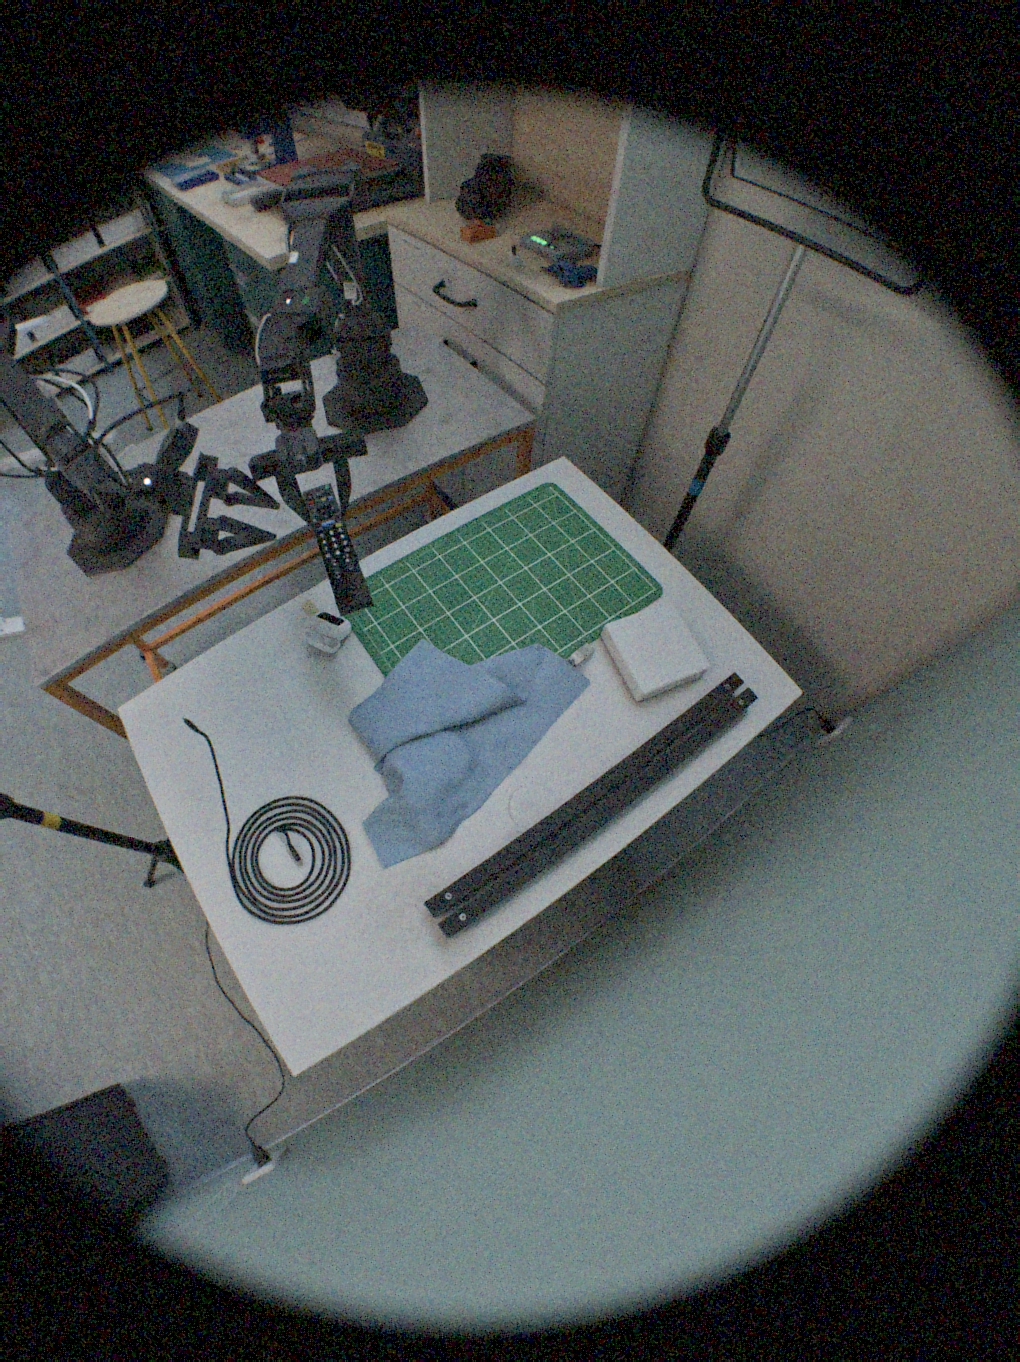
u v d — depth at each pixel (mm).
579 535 852
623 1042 493
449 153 952
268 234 1091
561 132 879
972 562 774
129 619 776
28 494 1975
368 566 835
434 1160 483
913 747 622
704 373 1063
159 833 1396
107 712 909
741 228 767
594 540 847
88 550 827
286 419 553
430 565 830
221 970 1255
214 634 1648
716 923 639
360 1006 589
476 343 1091
